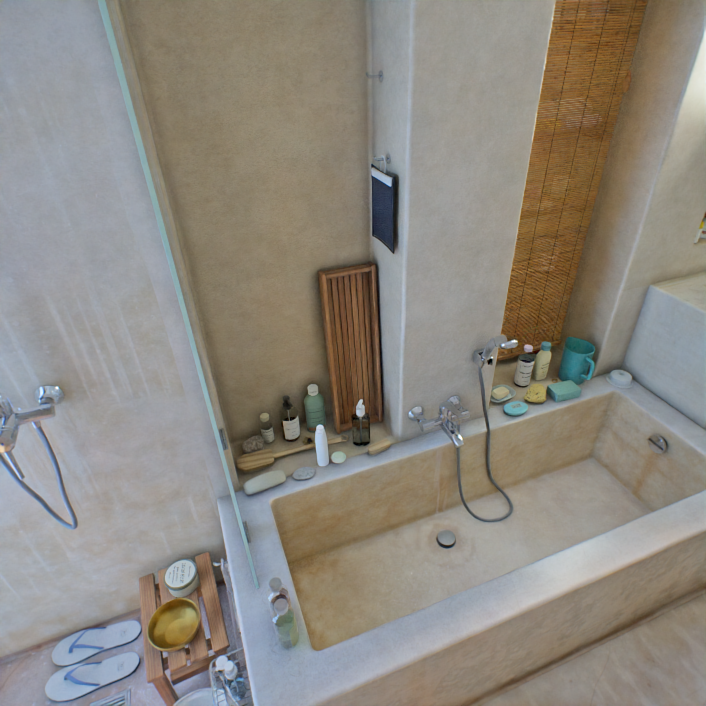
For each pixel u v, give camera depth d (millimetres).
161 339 1229
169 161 1230
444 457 1805
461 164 1274
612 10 1597
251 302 1518
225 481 1565
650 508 1962
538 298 1992
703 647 1604
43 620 1598
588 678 1539
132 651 1633
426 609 1271
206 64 1150
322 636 1602
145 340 1215
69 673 1543
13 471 1176
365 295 1625
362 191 1458
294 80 1235
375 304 1616
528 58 1189
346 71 1268
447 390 1720
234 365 1617
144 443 1375
